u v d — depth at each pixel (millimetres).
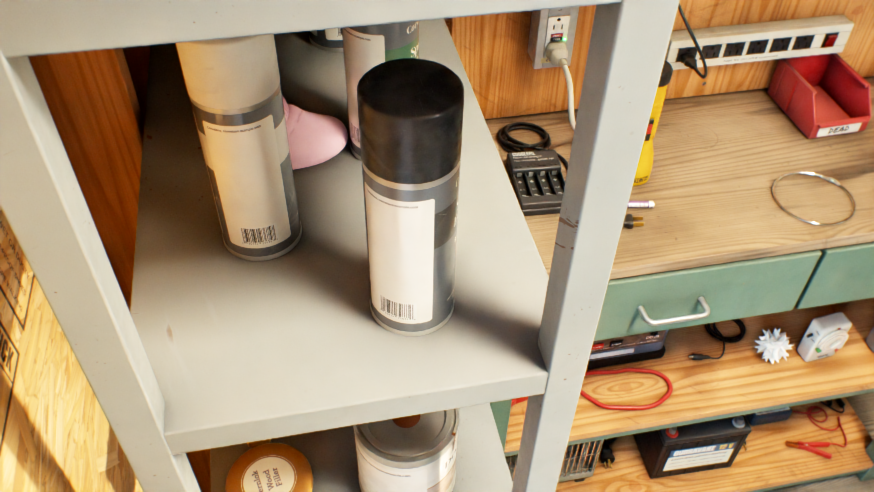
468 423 950
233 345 600
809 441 1880
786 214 1211
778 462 1840
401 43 661
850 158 1306
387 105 474
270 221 635
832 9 1337
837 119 1365
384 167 496
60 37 335
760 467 1831
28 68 365
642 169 1228
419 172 495
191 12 338
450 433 806
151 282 642
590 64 425
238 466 834
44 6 324
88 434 790
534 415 644
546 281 650
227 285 641
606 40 400
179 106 806
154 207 703
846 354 1606
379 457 783
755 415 1881
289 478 825
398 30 651
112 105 758
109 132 778
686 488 1792
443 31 912
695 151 1312
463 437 937
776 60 1390
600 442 1675
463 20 1213
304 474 829
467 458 918
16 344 637
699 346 1615
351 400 568
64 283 431
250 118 563
